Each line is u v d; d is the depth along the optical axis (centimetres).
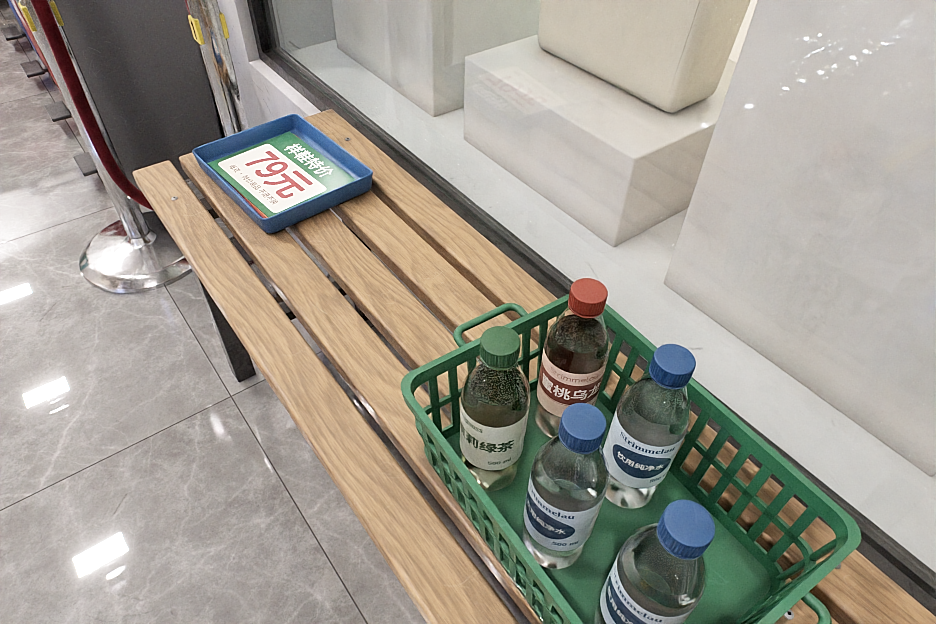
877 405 81.3
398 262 91.4
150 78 159.5
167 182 104.3
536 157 116.6
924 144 64.5
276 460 119.3
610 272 105.7
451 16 127.5
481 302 86.0
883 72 64.7
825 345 83.8
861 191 71.6
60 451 119.8
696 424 62.7
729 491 66.9
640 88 107.8
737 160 82.8
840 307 79.7
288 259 91.4
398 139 133.9
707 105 109.4
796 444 82.8
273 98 154.5
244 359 128.7
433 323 83.1
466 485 54.9
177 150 175.4
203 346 138.7
